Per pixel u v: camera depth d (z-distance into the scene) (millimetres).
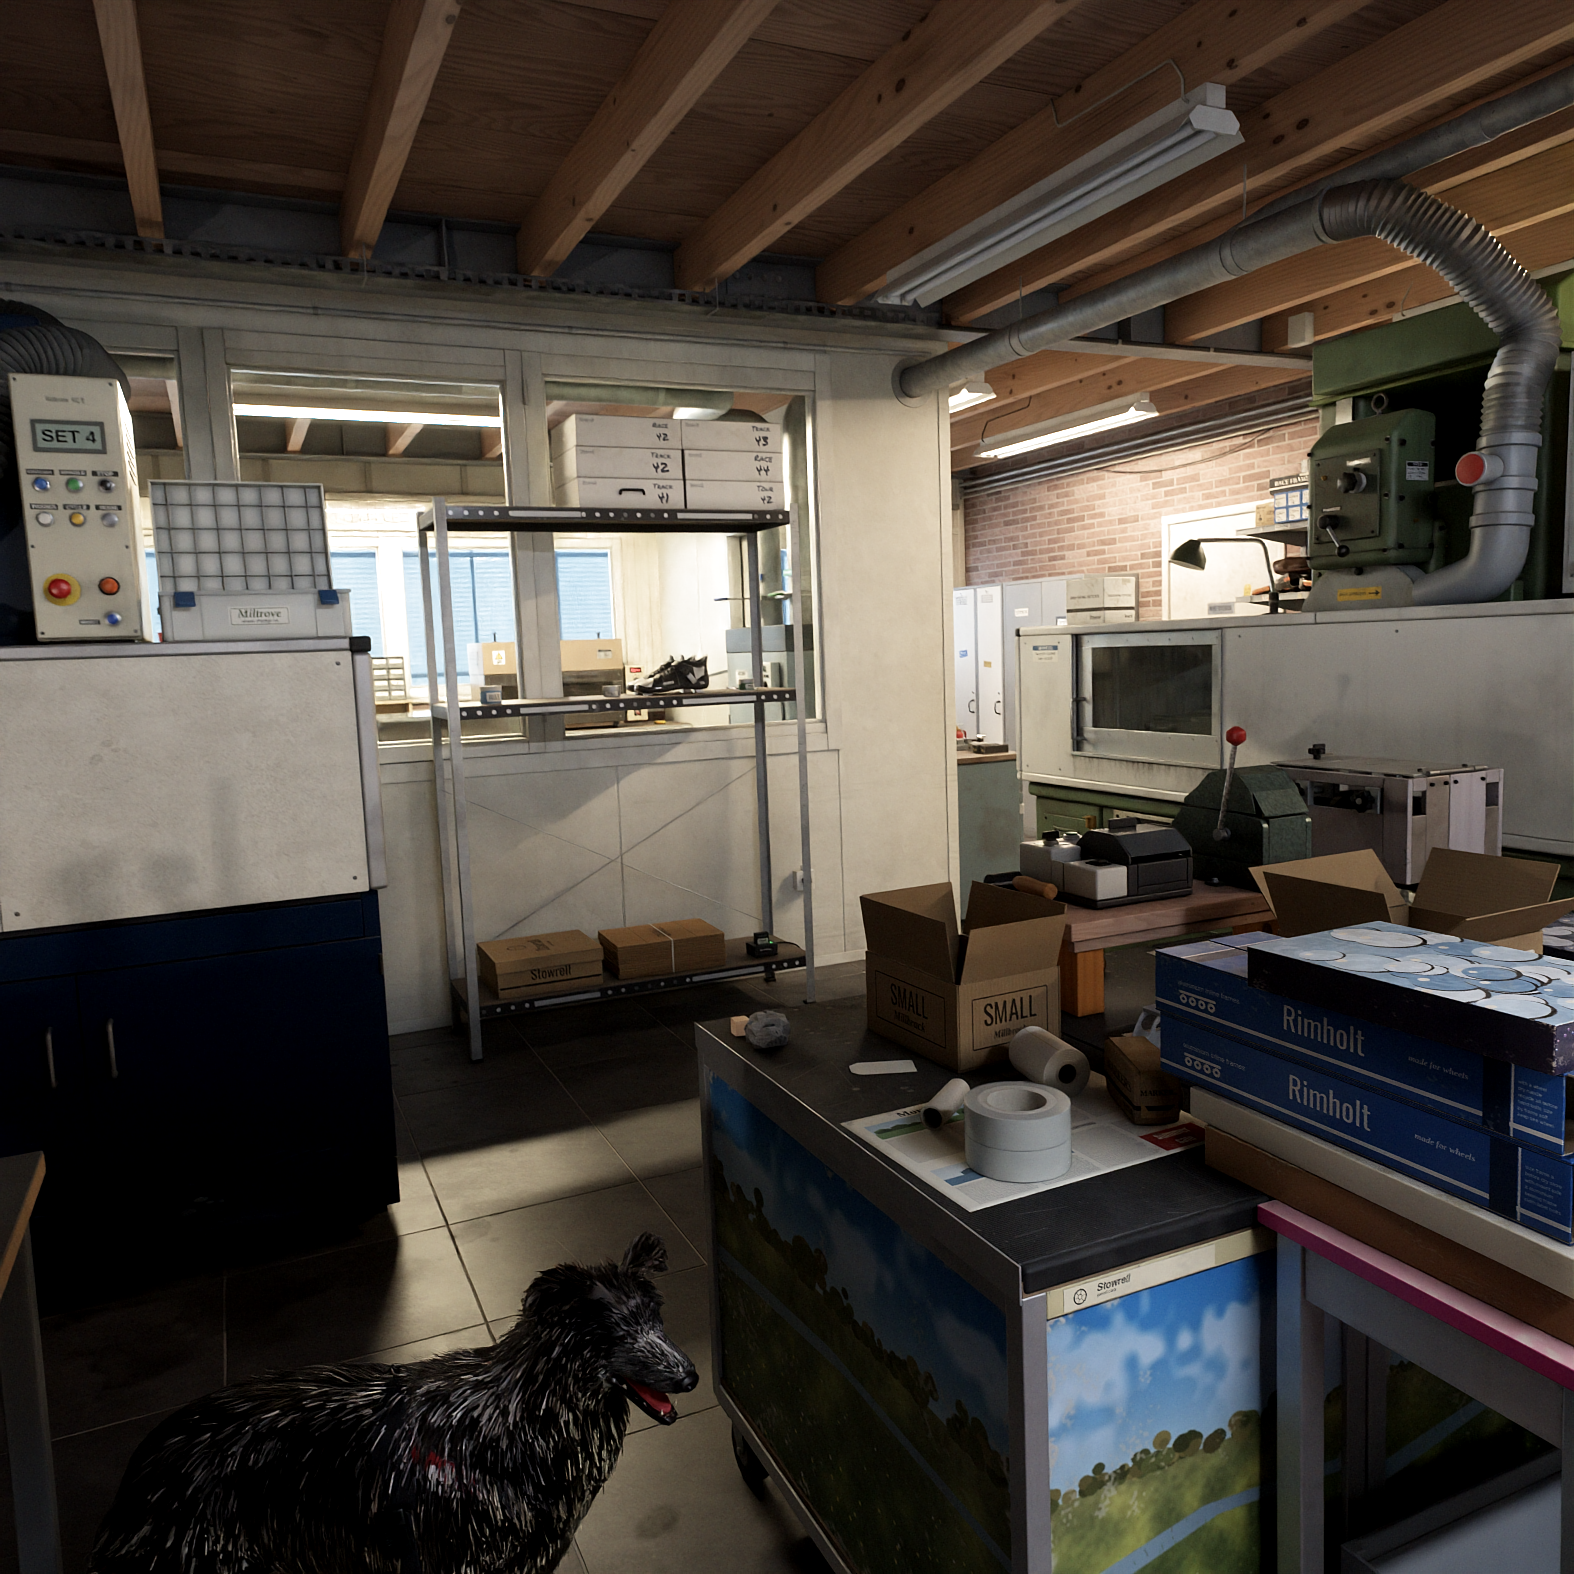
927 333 5150
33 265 3937
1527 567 3341
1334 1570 1454
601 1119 3693
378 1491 1454
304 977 2890
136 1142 2770
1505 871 1896
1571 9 2780
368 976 2951
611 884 4924
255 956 2841
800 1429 1787
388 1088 2993
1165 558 7820
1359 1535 1455
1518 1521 1488
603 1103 3824
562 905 4846
